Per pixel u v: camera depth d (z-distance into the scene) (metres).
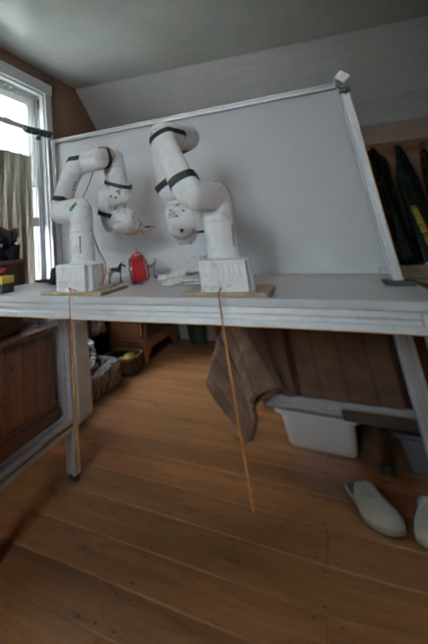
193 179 1.071
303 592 1.093
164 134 1.156
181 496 1.506
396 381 1.540
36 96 3.617
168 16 2.862
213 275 1.032
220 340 1.893
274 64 3.486
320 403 1.671
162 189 1.248
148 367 3.031
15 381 1.884
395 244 3.042
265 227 1.525
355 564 1.174
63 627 1.030
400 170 3.137
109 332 3.292
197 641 0.976
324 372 1.654
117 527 1.366
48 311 1.229
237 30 3.108
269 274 1.478
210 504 1.455
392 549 1.221
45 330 2.098
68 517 1.428
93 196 1.917
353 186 1.414
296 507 1.421
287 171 1.528
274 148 1.567
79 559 1.241
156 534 1.325
